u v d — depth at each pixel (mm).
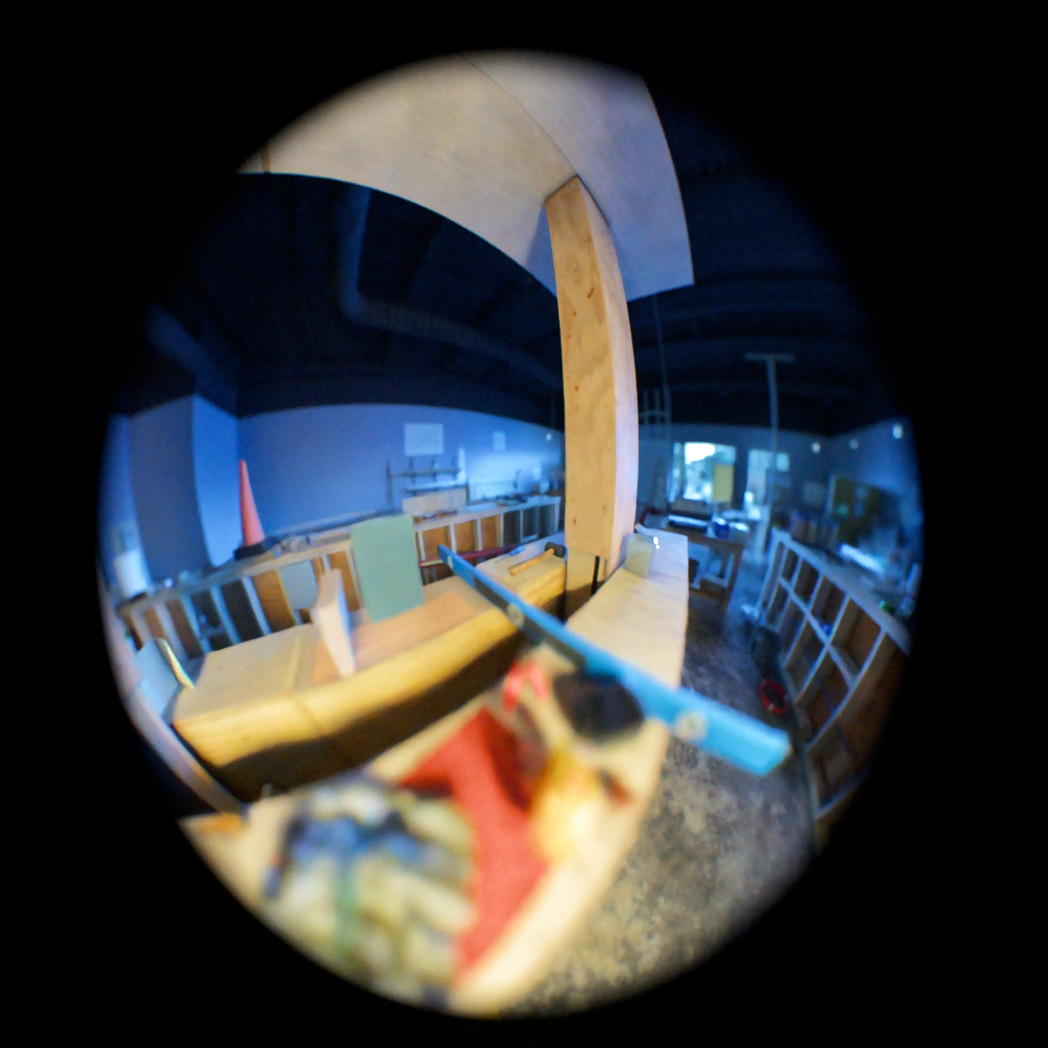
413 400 4792
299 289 933
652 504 3052
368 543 451
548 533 3488
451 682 516
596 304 496
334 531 1560
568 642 369
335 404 3406
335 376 3215
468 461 6413
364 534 440
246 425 1920
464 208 446
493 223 555
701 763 508
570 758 140
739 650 1034
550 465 9446
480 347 3111
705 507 1681
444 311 2895
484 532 2656
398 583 522
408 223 1027
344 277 992
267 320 1141
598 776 174
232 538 1753
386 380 4144
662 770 581
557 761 138
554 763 136
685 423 5400
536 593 770
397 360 4188
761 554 2358
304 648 337
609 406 584
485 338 3027
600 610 537
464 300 2696
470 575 684
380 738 365
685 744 647
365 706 337
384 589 495
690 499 1805
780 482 2304
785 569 931
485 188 350
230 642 624
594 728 203
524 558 938
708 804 313
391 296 2162
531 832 122
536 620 439
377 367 3883
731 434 4139
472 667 565
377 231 976
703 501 1861
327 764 263
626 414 655
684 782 472
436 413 5348
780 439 2722
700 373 3036
